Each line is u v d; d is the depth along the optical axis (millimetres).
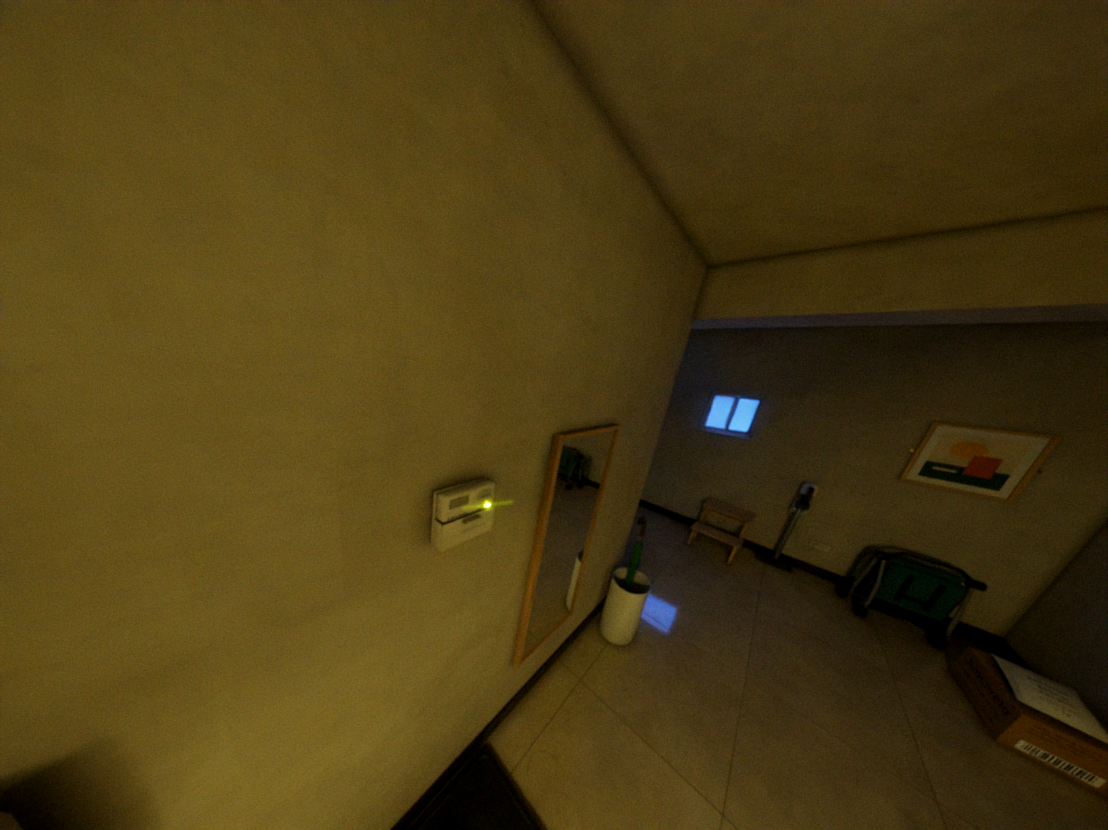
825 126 548
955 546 1787
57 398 237
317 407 370
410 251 392
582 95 513
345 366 378
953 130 531
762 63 452
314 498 401
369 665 566
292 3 260
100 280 234
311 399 363
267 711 446
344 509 436
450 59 357
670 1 389
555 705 1206
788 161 639
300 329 334
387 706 640
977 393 1670
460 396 524
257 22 250
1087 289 713
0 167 195
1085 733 1126
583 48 455
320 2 271
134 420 268
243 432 326
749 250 1066
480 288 486
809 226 878
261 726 447
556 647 1362
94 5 201
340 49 289
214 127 251
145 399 269
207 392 296
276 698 450
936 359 1752
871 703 1336
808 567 2270
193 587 336
